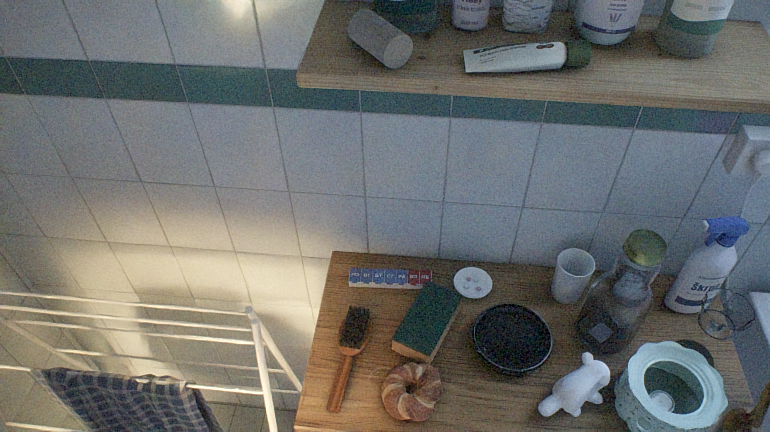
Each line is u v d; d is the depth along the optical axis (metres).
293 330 1.520
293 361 1.645
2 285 1.371
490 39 0.750
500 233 1.163
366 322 1.105
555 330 1.109
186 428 1.248
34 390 1.510
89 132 1.069
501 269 1.212
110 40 0.917
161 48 0.920
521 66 0.681
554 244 1.171
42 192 1.209
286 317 1.476
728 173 0.952
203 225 1.237
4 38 0.933
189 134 1.050
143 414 1.228
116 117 1.036
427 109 0.957
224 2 0.850
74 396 1.202
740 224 0.962
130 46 0.922
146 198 1.191
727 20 0.787
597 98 0.677
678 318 1.126
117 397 1.153
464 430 0.975
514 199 1.090
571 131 0.961
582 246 1.168
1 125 1.078
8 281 1.390
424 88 0.691
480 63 0.689
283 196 1.146
